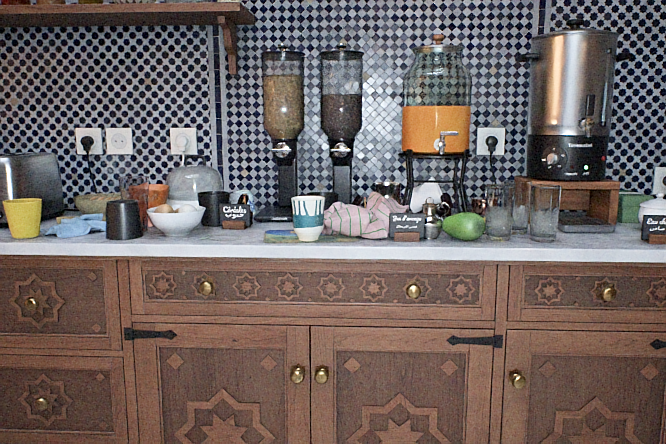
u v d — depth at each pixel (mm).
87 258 1355
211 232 1472
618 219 1616
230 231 1485
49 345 1411
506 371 1355
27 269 1389
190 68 1796
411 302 1349
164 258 1344
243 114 1811
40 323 1407
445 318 1342
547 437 1382
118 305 1383
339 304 1354
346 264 1334
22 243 1348
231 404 1414
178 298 1380
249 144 1825
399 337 1357
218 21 1621
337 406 1403
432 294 1342
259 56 1778
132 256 1348
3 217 1522
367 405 1398
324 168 1825
